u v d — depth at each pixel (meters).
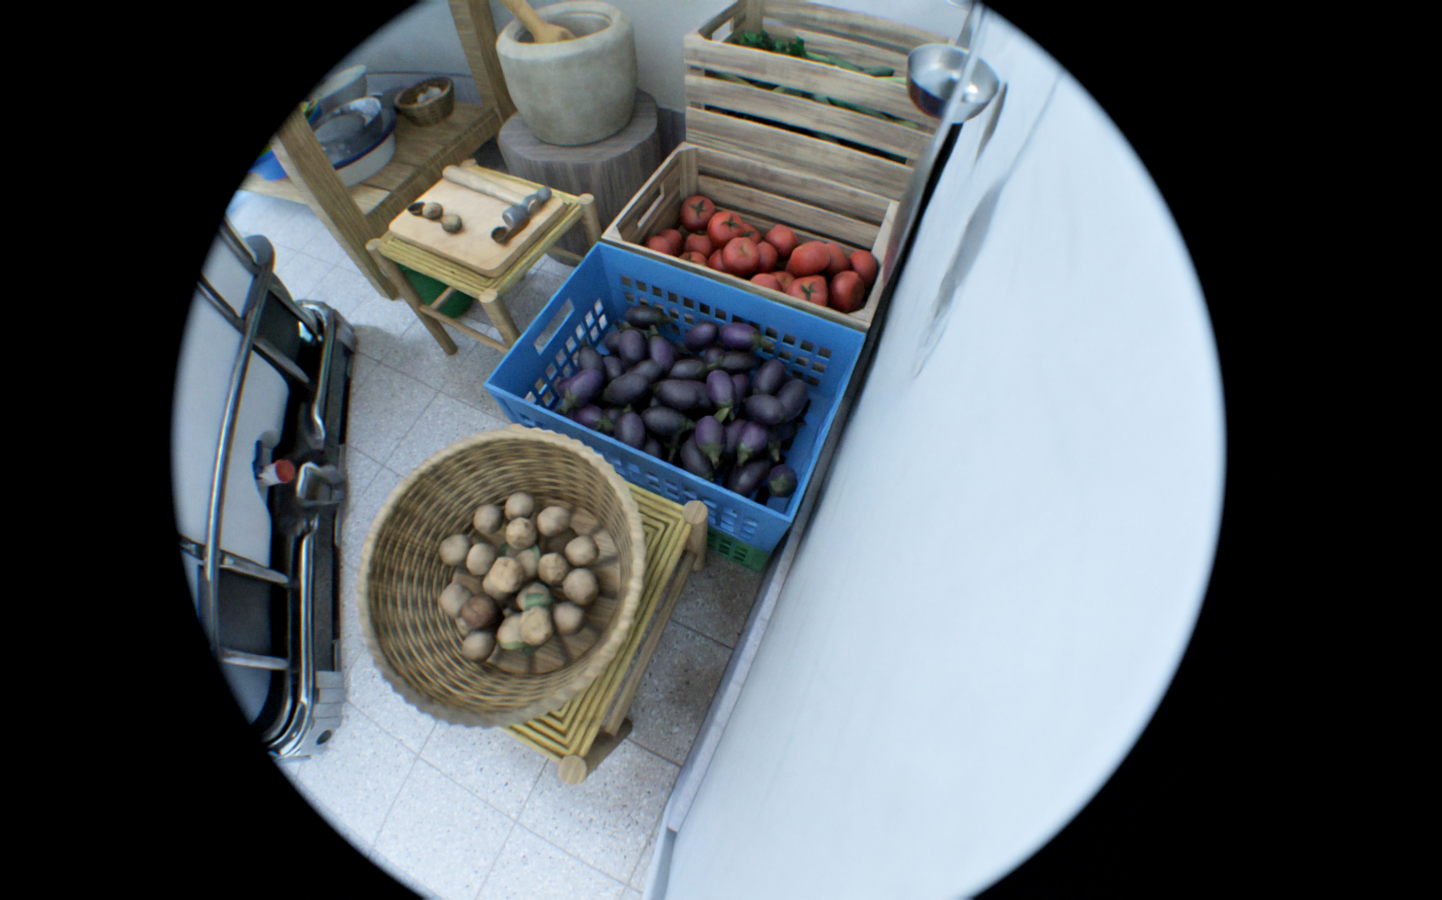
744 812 0.254
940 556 0.154
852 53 0.815
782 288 0.826
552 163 0.908
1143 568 0.065
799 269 0.803
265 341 0.752
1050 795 0.061
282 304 0.835
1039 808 0.061
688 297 0.725
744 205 0.893
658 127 0.965
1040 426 0.120
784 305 0.652
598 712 0.464
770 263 0.851
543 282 1.158
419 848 0.643
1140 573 0.065
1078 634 0.074
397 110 1.161
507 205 0.774
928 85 0.382
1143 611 0.061
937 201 0.631
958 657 0.113
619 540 0.509
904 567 0.186
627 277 0.777
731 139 0.803
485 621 0.435
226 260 0.671
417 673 0.399
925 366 0.304
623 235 0.765
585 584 0.450
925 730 0.112
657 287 0.766
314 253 1.247
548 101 0.817
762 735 0.313
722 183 0.869
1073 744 0.062
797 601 0.434
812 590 0.379
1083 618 0.075
